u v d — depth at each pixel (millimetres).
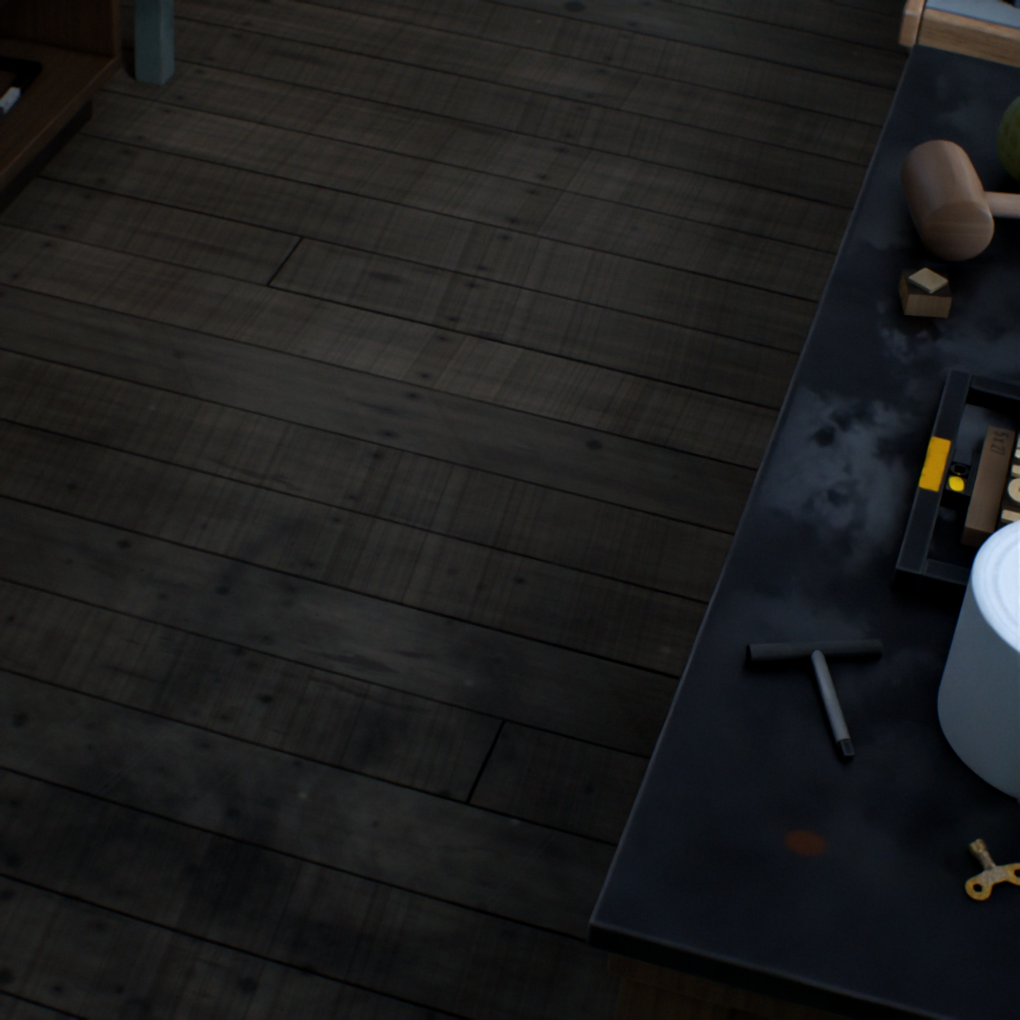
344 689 2604
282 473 2897
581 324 3205
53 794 2441
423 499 2879
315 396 3028
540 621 2719
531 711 2601
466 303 3223
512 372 3104
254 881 2371
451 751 2541
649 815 1273
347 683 2612
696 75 3804
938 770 1318
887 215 1792
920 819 1286
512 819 2469
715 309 3261
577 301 3253
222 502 2843
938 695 1362
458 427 3000
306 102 3632
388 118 3611
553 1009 2271
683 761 1308
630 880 1235
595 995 2289
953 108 1941
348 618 2698
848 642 1380
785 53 3893
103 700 2563
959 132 1908
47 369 3029
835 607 1422
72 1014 2217
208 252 3275
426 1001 2267
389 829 2443
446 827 2452
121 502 2828
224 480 2877
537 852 2434
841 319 1672
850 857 1260
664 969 1234
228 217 3350
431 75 3731
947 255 1734
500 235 3367
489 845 2437
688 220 3442
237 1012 2236
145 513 2815
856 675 1376
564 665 2665
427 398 3044
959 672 1311
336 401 3023
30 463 2873
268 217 3358
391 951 2313
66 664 2598
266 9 3873
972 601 1286
